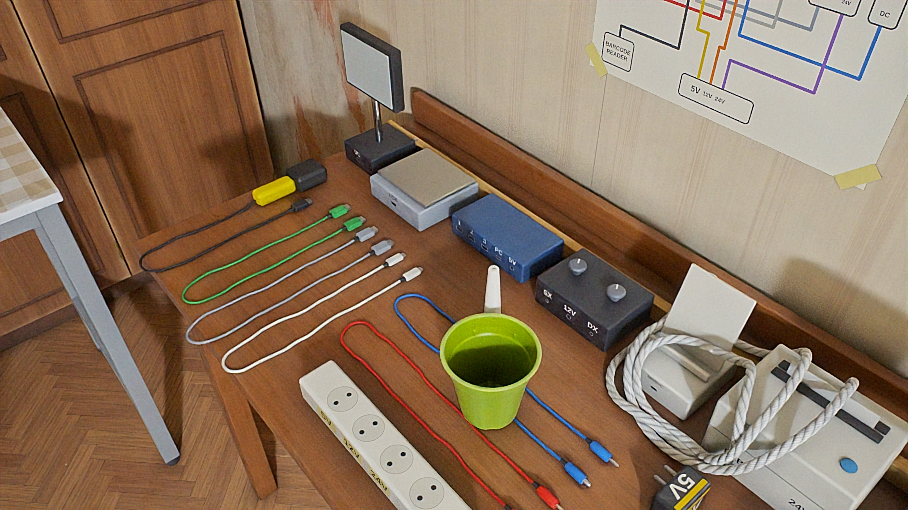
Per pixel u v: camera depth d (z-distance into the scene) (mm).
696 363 894
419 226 1149
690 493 761
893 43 722
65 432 1761
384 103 1194
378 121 1261
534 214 1142
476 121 1344
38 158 1722
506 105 1252
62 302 1959
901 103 742
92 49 1677
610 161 1113
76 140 1760
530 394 907
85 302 1312
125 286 2114
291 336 990
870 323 885
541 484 815
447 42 1304
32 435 1756
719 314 866
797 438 722
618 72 1020
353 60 1211
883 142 774
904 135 754
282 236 1154
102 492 1637
